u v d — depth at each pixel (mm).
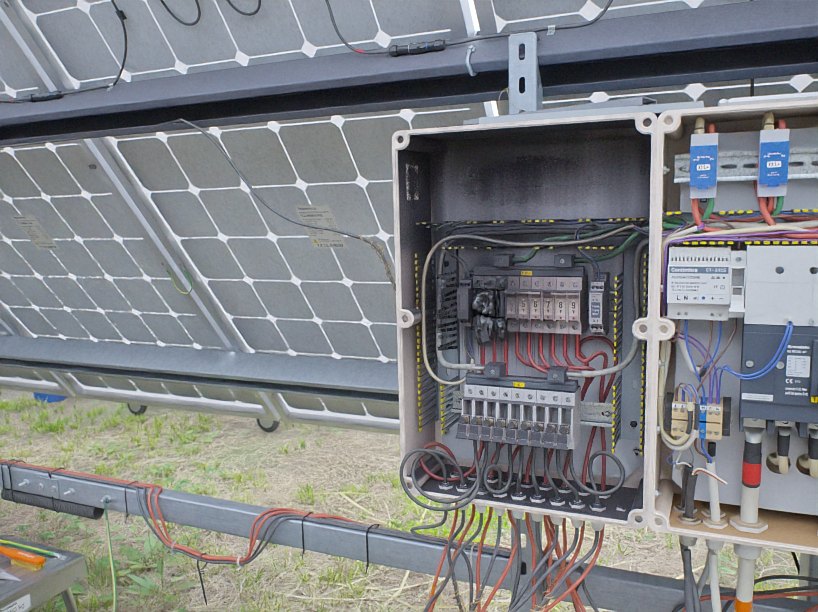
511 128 968
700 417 894
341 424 2363
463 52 1156
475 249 1100
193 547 2745
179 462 3712
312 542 1428
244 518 1493
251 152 1608
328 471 3532
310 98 1365
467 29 1191
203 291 2054
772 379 829
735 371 919
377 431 2323
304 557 2519
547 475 1006
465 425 1006
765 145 823
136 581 2348
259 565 2518
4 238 2214
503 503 1011
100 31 1479
